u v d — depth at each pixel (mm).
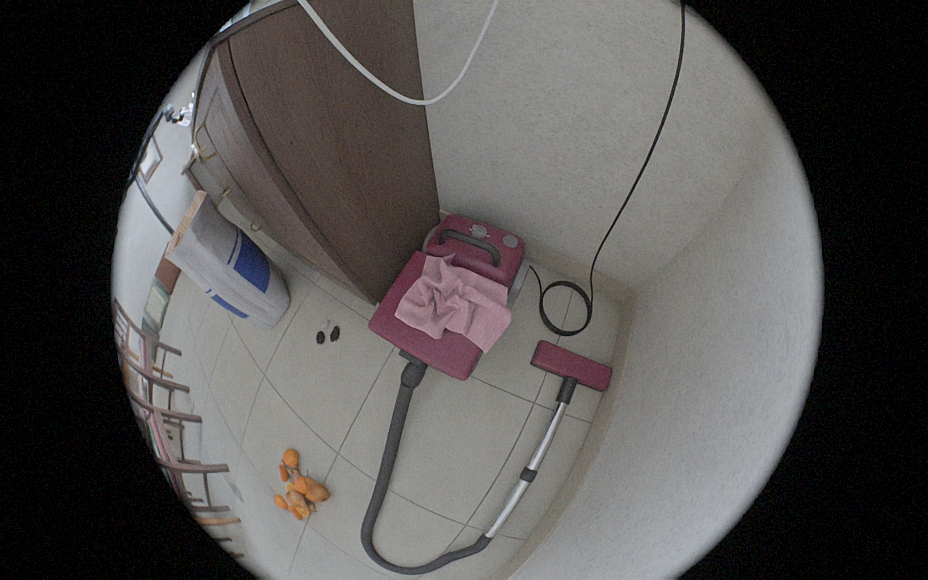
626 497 219
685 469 138
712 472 77
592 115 306
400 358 648
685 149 228
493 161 526
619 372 533
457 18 208
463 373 442
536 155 456
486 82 341
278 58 94
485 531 365
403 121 413
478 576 270
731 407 115
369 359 645
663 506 120
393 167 469
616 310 696
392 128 397
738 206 176
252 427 482
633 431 345
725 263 226
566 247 662
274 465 426
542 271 773
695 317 299
